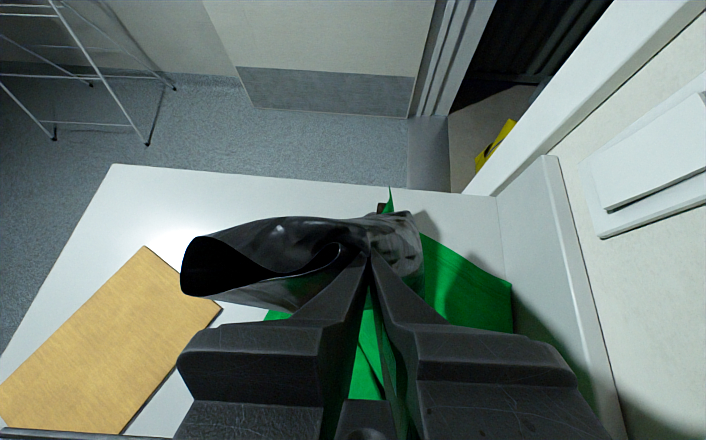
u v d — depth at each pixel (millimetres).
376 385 240
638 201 181
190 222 355
